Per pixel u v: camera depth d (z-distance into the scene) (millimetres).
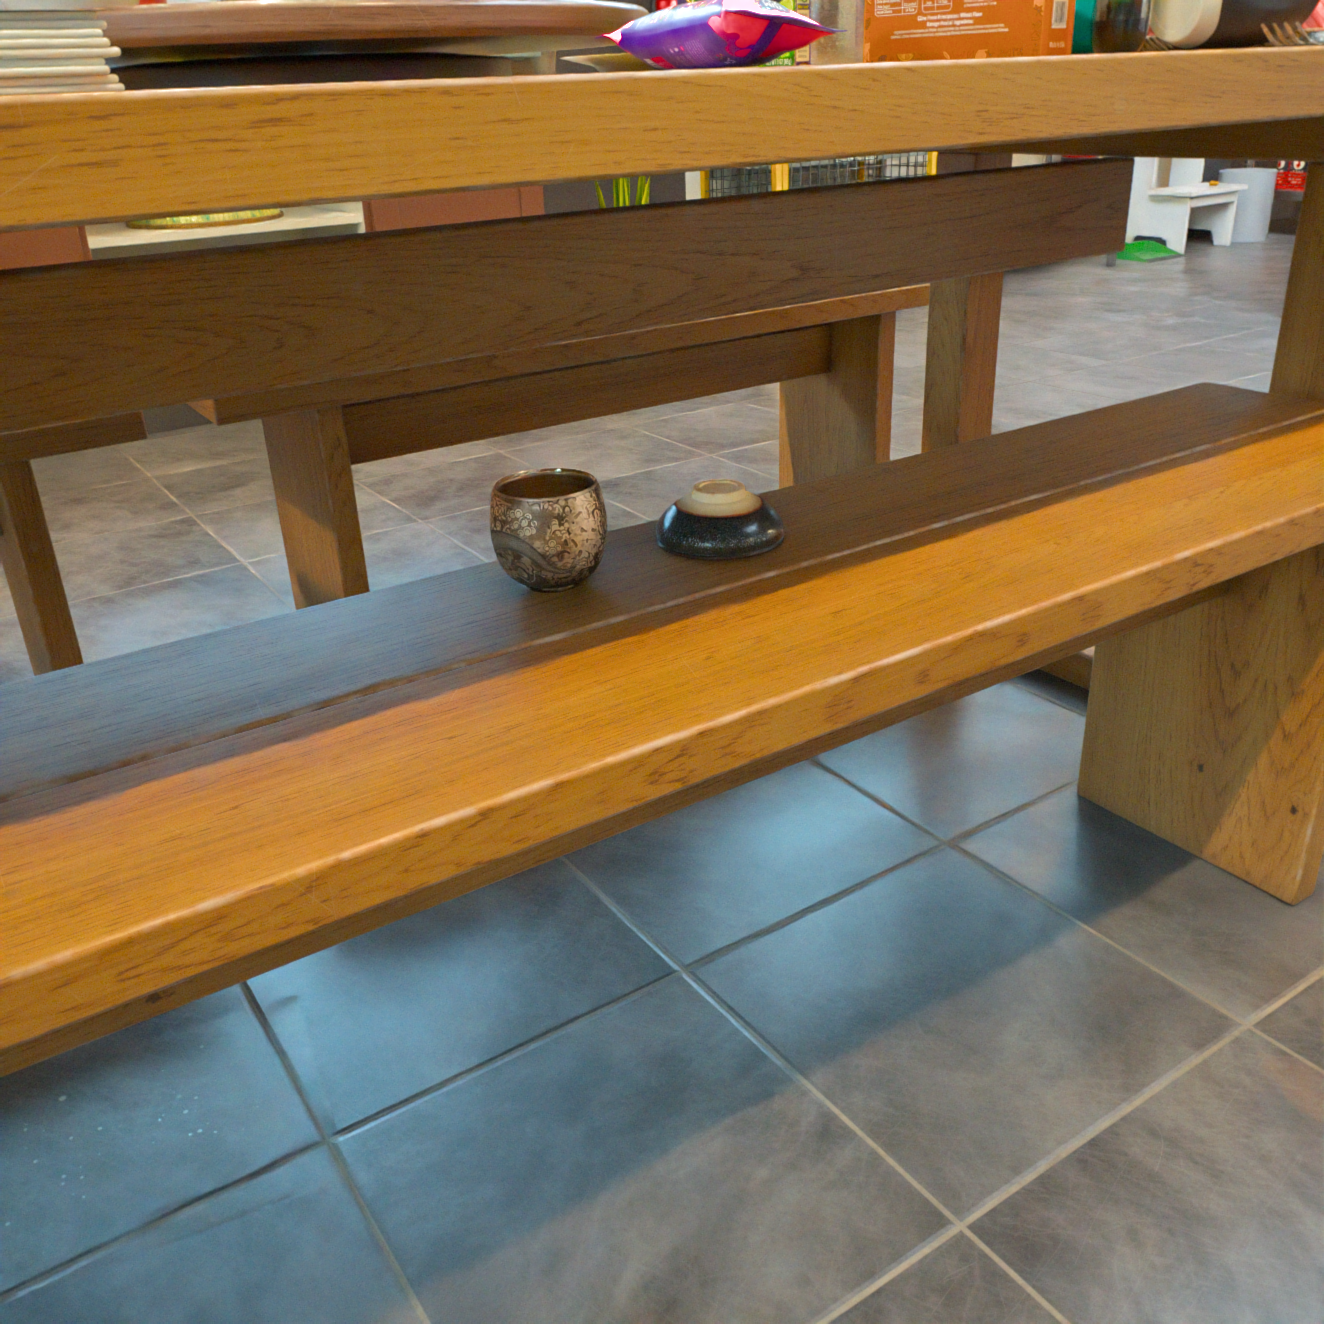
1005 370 3319
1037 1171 909
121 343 838
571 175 520
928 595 785
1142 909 1185
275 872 533
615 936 1180
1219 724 1193
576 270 1012
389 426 1671
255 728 661
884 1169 916
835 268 1163
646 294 1057
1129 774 1303
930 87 612
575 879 1267
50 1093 1021
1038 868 1253
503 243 968
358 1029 1076
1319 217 1203
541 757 615
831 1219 878
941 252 1232
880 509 943
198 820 574
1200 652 1189
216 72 726
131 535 2339
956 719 1547
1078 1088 981
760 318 1781
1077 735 1498
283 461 1669
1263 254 5074
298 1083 1020
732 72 547
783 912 1203
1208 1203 878
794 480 2227
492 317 984
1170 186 5499
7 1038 485
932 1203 887
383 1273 853
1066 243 1330
